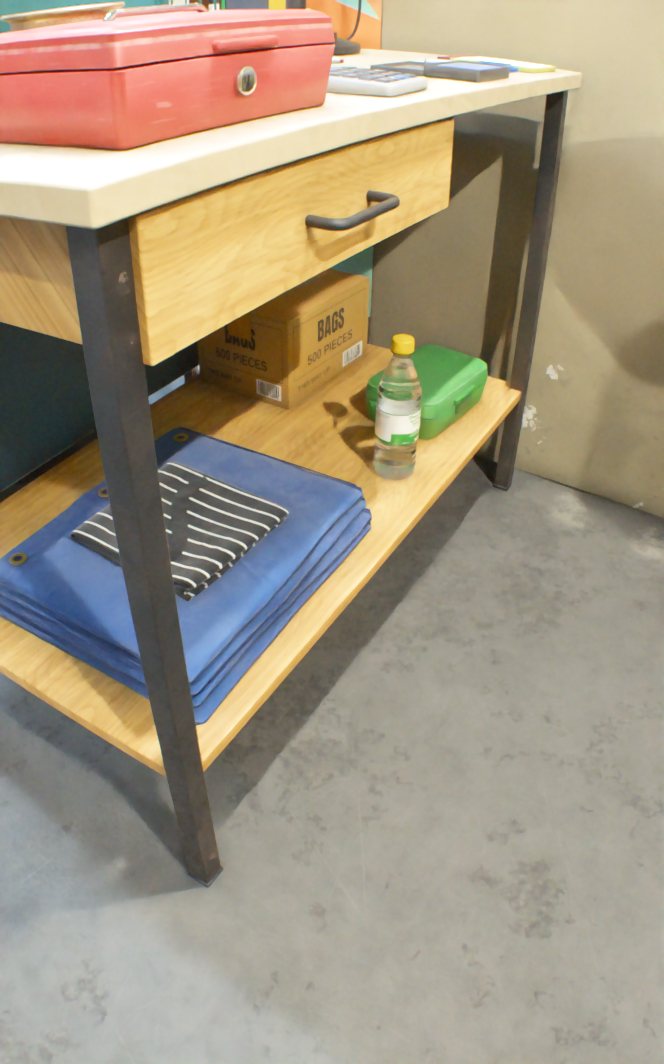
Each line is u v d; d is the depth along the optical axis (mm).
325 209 608
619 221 1216
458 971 796
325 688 1132
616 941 814
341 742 1055
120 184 404
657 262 1218
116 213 410
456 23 1167
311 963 806
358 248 677
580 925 834
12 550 932
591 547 1393
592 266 1285
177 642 649
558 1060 706
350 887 883
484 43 1164
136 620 624
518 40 1133
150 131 470
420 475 1179
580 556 1372
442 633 1221
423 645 1201
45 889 865
